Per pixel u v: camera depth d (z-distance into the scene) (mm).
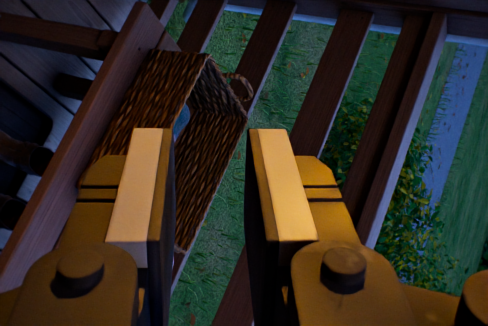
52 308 59
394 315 60
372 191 1262
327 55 1487
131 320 58
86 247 68
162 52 1193
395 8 1447
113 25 1754
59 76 1610
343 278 63
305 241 73
